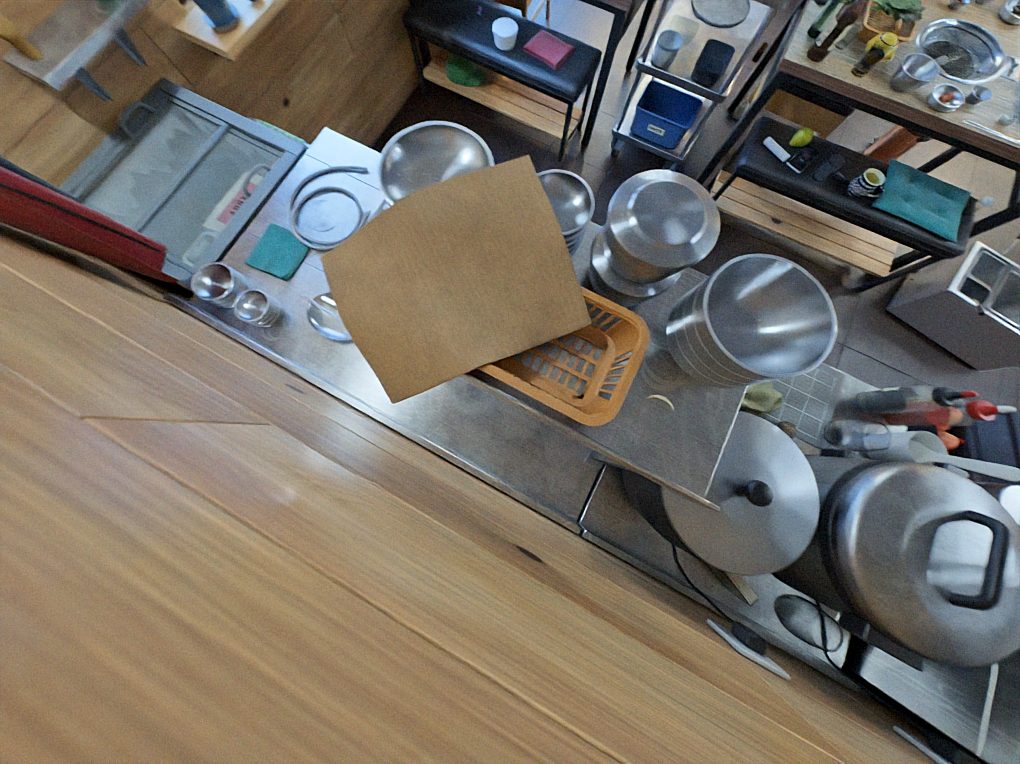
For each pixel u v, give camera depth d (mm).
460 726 145
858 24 1302
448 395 858
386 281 388
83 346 321
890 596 512
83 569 126
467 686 169
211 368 482
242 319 832
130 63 1017
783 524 544
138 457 206
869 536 532
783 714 360
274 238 947
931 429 1542
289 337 891
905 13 1224
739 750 245
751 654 503
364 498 325
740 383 346
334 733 117
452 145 401
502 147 2036
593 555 631
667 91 1728
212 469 235
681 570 766
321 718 120
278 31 1322
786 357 339
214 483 221
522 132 2060
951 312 1604
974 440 1498
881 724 548
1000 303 1668
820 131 1736
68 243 647
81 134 996
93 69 960
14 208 566
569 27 2243
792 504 551
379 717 131
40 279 459
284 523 219
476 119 2080
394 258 379
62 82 835
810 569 610
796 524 549
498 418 846
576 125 1923
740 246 1894
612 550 726
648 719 223
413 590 223
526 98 1948
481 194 363
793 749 293
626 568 679
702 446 404
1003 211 1373
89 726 89
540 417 387
